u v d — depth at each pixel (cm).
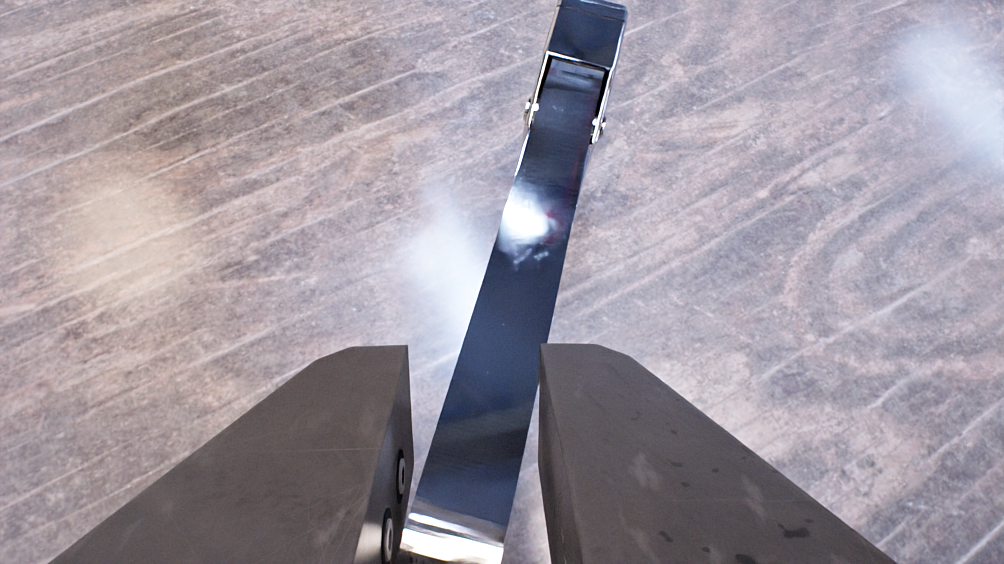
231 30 27.1
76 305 22.1
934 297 24.4
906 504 21.4
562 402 9.5
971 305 24.4
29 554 19.1
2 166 24.0
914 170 26.6
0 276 22.3
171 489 7.6
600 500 7.4
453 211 24.5
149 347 21.7
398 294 23.1
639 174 25.6
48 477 20.0
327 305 22.7
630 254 24.3
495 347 11.2
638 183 25.5
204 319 22.2
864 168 26.5
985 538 21.1
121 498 19.9
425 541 9.2
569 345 11.3
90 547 6.7
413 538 9.2
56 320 21.9
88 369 21.3
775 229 25.1
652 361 22.7
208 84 25.9
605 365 10.6
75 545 6.7
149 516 7.1
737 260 24.5
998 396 23.1
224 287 22.7
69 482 20.0
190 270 22.9
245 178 24.4
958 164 26.9
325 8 27.8
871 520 21.1
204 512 7.2
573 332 22.9
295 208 24.1
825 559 6.6
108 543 6.7
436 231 24.1
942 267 24.9
